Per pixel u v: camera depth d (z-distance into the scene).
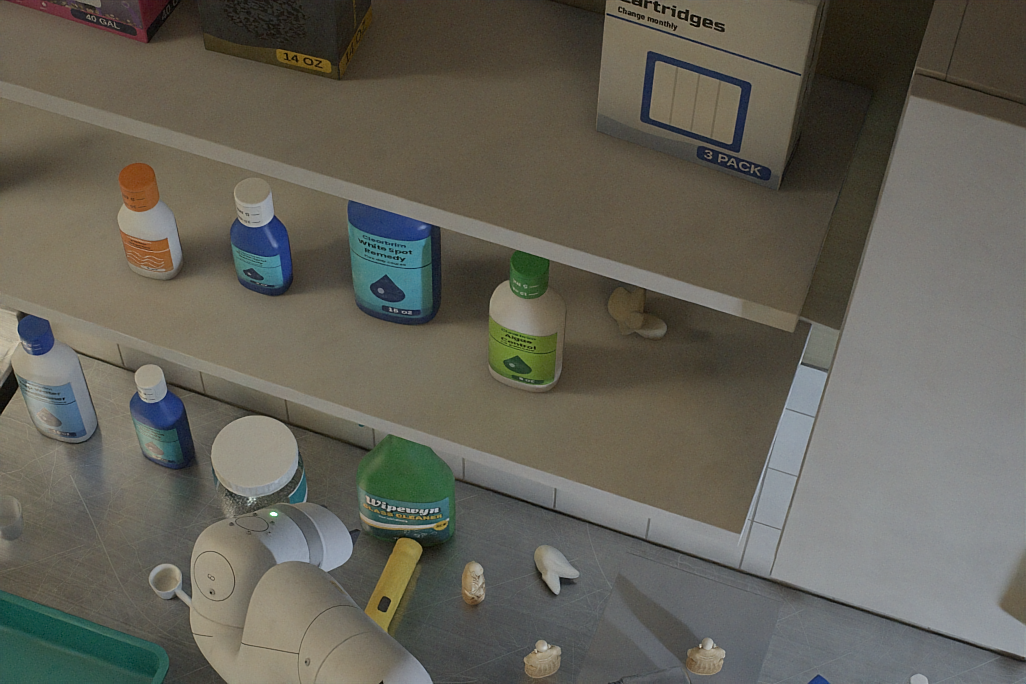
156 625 1.852
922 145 0.961
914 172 0.979
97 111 1.271
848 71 1.291
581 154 1.248
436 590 1.885
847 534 1.293
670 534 1.897
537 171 1.238
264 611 1.351
